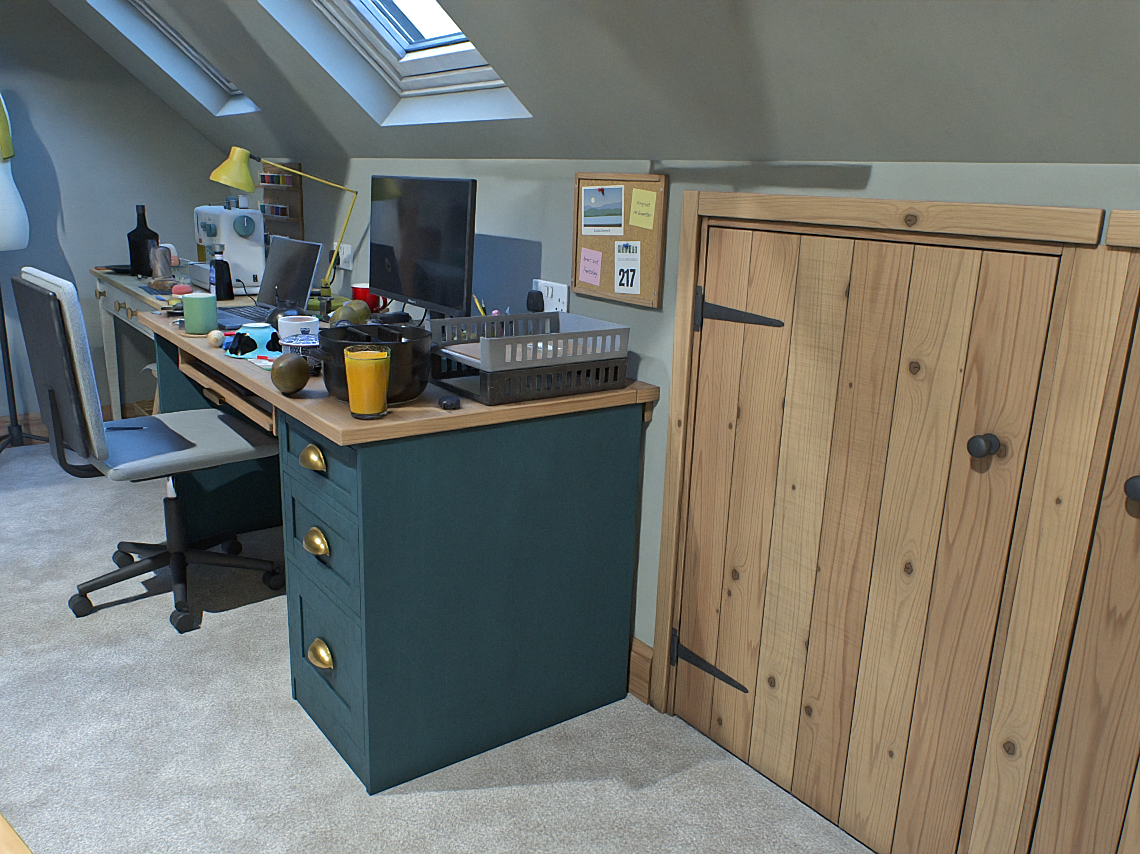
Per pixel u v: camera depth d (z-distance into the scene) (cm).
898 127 136.9
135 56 352.7
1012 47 112.3
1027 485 133.4
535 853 163.5
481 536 178.2
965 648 145.1
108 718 198.7
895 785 159.5
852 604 161.9
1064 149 121.6
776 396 169.8
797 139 154.0
